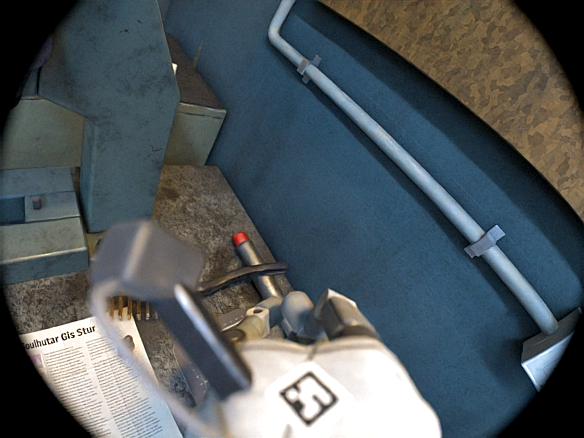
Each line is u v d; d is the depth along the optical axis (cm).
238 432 6.1
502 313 27.7
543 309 23.4
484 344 29.2
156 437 24.3
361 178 38.4
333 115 40.4
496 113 23.5
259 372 7.7
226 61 57.4
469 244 29.7
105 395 24.4
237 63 54.8
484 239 26.7
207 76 63.3
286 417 6.4
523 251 25.9
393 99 33.9
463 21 23.9
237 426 6.3
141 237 6.2
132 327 30.8
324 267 45.0
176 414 5.1
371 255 38.7
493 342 28.5
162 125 27.5
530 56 20.5
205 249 44.6
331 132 41.0
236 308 40.4
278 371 7.7
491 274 28.3
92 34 17.2
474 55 23.9
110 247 6.3
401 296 36.2
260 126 52.0
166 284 6.7
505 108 22.9
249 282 44.8
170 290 6.8
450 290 31.7
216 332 7.3
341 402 6.9
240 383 7.1
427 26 26.4
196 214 48.7
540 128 21.1
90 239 32.9
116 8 16.8
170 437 25.0
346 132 39.3
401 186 34.6
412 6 27.1
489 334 28.8
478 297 29.5
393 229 36.0
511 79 22.1
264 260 49.9
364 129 35.1
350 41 36.9
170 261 6.9
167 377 29.2
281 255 52.0
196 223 47.3
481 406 29.4
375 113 35.9
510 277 25.3
